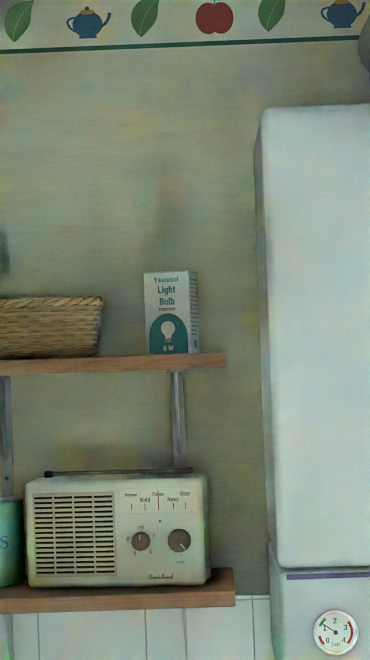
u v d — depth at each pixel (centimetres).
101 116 194.8
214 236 194.1
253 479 193.2
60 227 194.5
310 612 162.4
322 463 162.4
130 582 178.2
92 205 194.5
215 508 193.2
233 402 193.5
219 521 193.2
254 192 194.2
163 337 183.9
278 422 162.8
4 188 194.8
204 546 177.8
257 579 192.9
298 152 163.3
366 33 182.9
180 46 194.8
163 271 183.3
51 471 185.6
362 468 162.3
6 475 193.2
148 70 194.8
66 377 194.0
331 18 194.5
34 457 193.8
